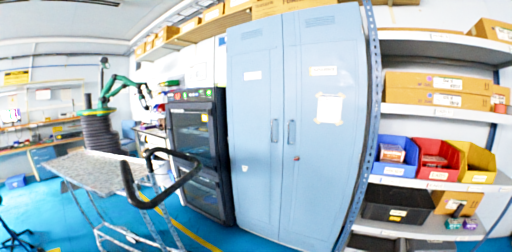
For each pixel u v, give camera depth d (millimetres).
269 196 1029
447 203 613
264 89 910
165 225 1241
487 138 587
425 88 524
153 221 1269
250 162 1057
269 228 1093
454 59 626
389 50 767
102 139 1539
